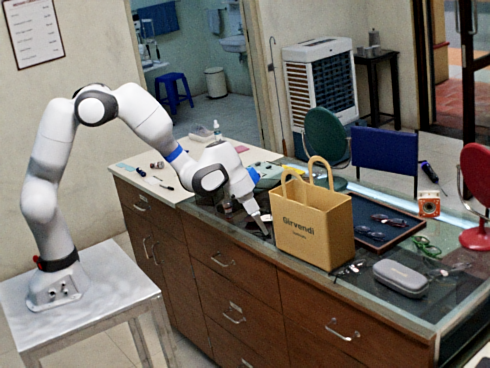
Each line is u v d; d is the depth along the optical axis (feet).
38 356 4.800
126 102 4.892
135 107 4.907
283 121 15.029
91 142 11.849
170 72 22.321
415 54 15.213
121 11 11.506
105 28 11.389
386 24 15.545
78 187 11.911
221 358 7.616
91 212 12.244
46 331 4.922
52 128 4.828
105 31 11.407
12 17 10.100
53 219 4.999
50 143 4.859
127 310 5.193
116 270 5.803
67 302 5.305
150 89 22.645
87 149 11.831
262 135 15.316
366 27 16.134
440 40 20.077
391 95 16.429
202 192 5.262
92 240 12.420
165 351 5.564
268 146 15.239
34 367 4.822
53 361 8.744
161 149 5.386
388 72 16.186
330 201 5.088
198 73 23.843
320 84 13.898
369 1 15.721
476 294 4.277
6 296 5.592
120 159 12.376
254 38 13.975
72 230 12.058
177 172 5.589
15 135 10.777
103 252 6.218
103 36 11.409
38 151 4.891
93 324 5.024
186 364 8.308
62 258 5.264
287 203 5.034
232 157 5.344
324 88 13.999
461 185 12.369
